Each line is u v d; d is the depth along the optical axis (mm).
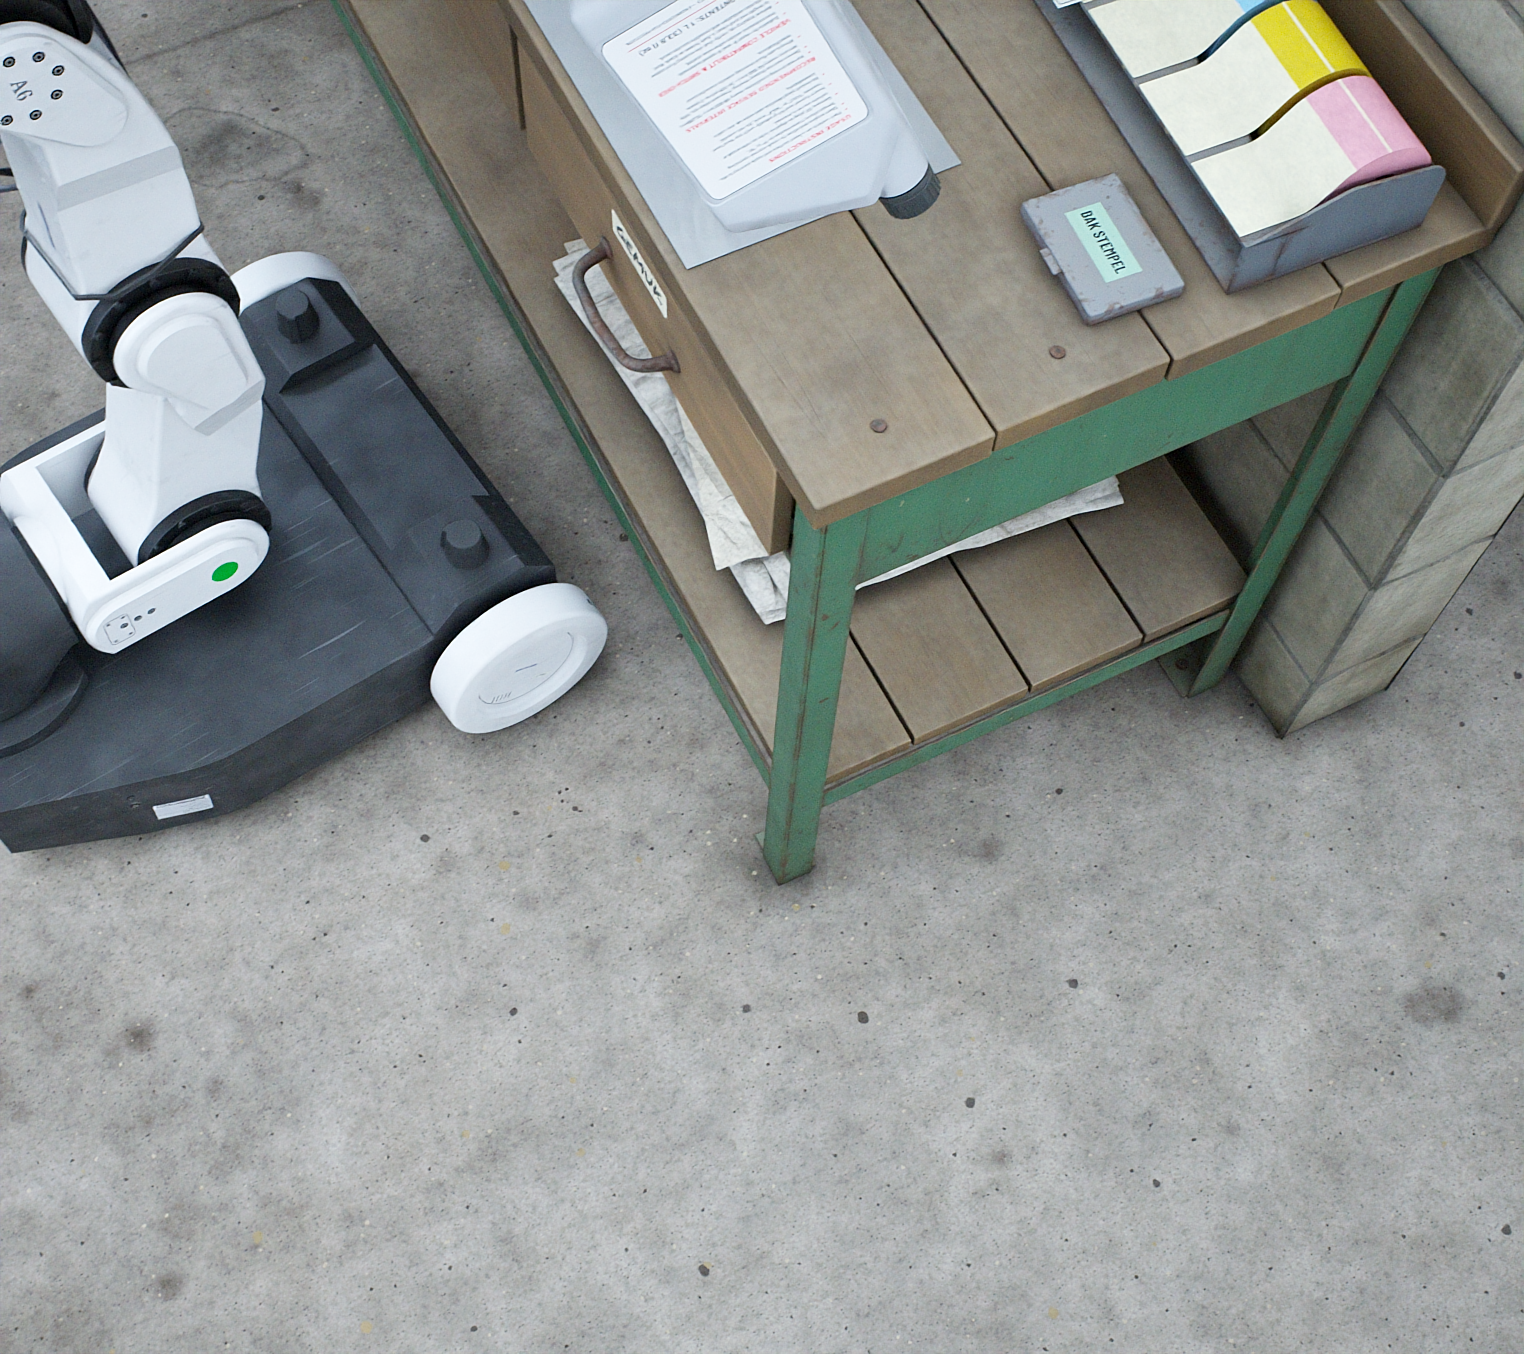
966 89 1667
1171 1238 2121
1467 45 1583
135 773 2135
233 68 2754
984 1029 2212
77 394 2531
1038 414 1537
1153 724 2369
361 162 2691
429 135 2419
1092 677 2174
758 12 1270
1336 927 2269
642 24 1266
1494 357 1712
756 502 1663
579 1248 2106
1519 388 1740
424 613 2207
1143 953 2252
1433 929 2270
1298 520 2041
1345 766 2351
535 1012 2210
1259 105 1573
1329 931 2266
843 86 1317
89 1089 2165
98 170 1605
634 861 2286
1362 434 1942
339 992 2215
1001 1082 2187
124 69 1733
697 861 2287
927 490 1609
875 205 1615
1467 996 2238
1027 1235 2120
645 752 2342
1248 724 2371
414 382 2335
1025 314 1574
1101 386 1548
